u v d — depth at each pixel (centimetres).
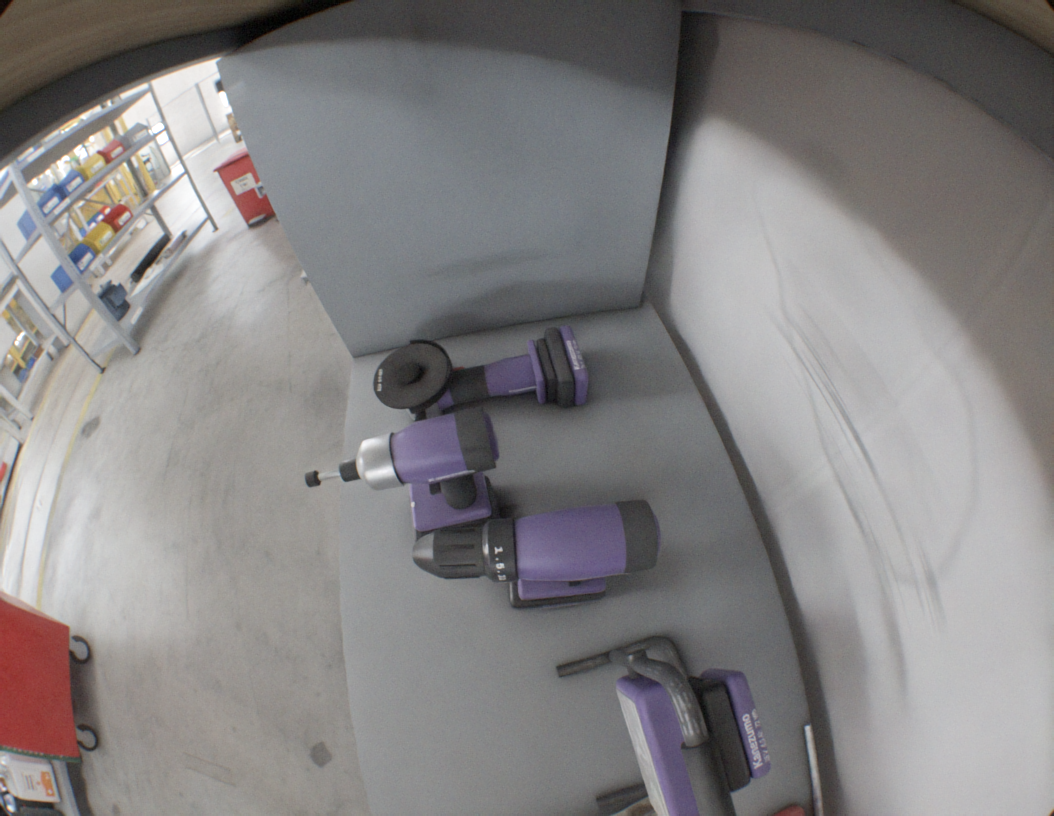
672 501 52.4
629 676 30.8
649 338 70.1
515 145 43.9
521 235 56.8
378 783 31.2
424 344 59.5
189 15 9.3
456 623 44.7
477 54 32.1
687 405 61.3
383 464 32.6
